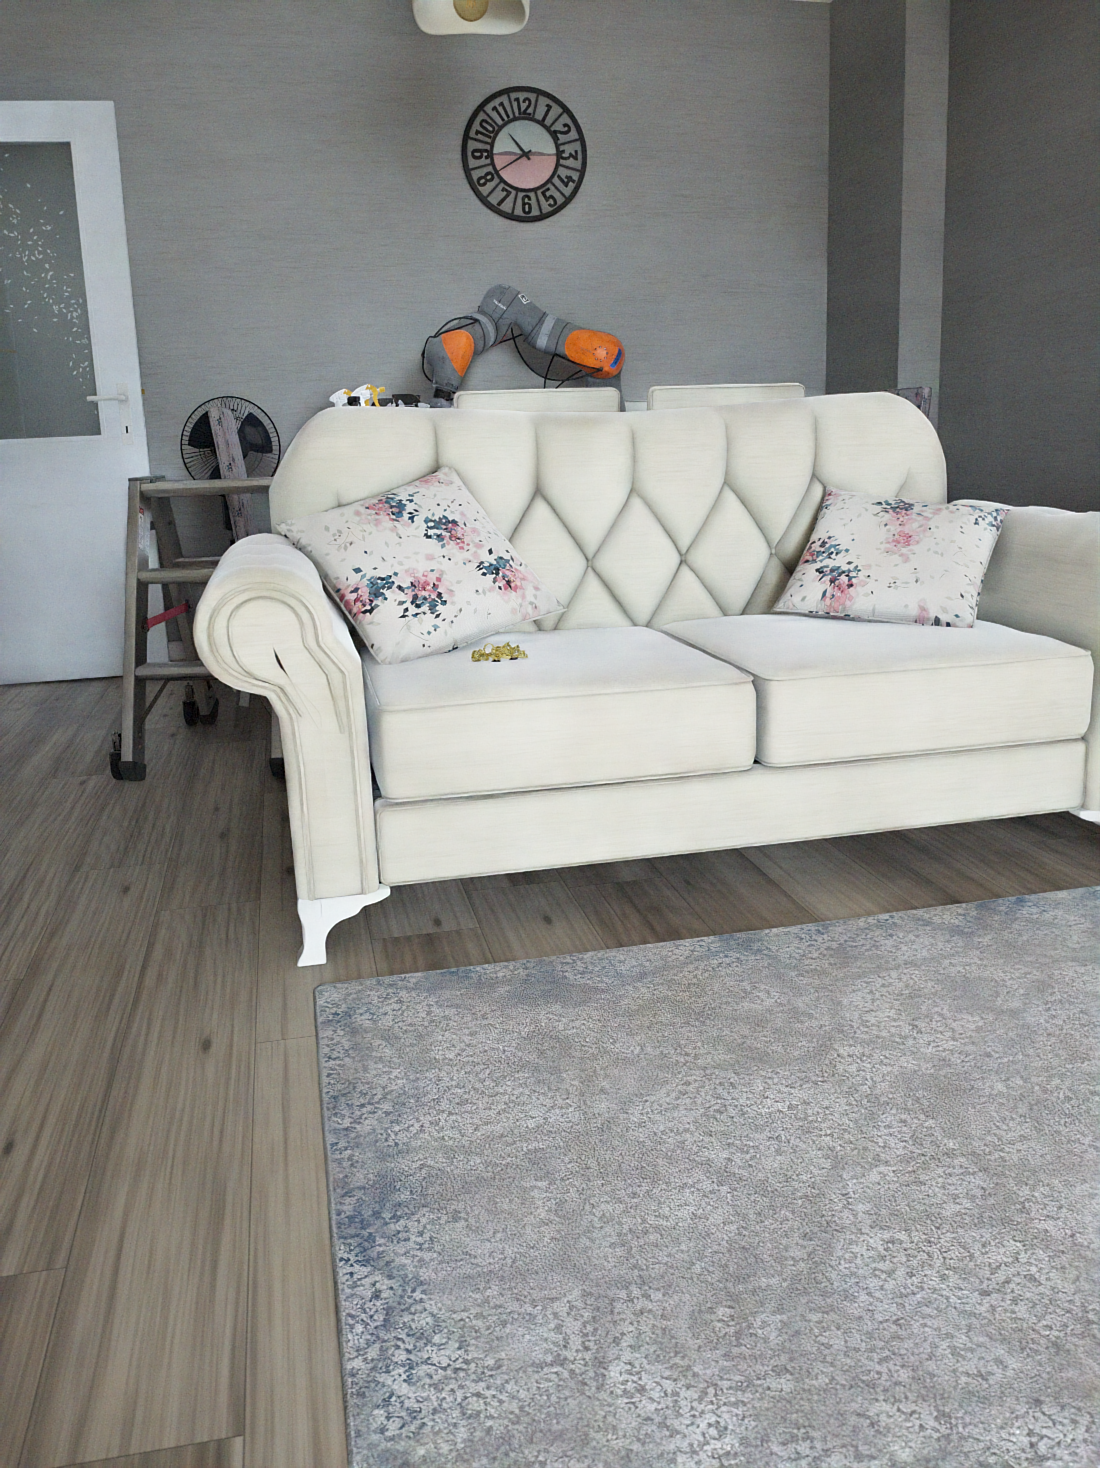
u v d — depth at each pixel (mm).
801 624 2451
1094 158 3618
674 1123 1457
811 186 4966
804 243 5015
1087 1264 1178
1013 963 1851
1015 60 3948
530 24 4588
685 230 4898
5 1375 1093
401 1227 1279
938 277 4512
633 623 2696
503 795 1990
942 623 2364
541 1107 1503
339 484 2490
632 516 2635
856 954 1905
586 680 1995
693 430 2638
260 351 4654
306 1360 1106
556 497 2605
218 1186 1376
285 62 4436
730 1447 980
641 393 5014
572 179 4732
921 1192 1304
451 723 1916
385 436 2500
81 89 4310
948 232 4447
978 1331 1096
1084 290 3726
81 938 2096
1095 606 2177
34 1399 1064
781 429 2679
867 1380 1045
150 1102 1559
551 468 2586
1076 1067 1544
